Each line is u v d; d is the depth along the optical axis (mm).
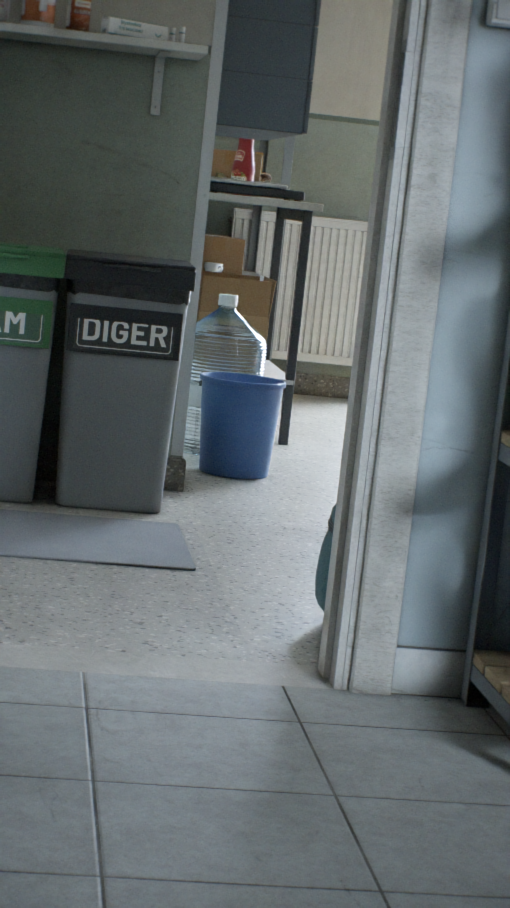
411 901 2048
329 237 7252
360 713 2799
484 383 2877
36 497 4392
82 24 4397
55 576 3539
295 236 7229
